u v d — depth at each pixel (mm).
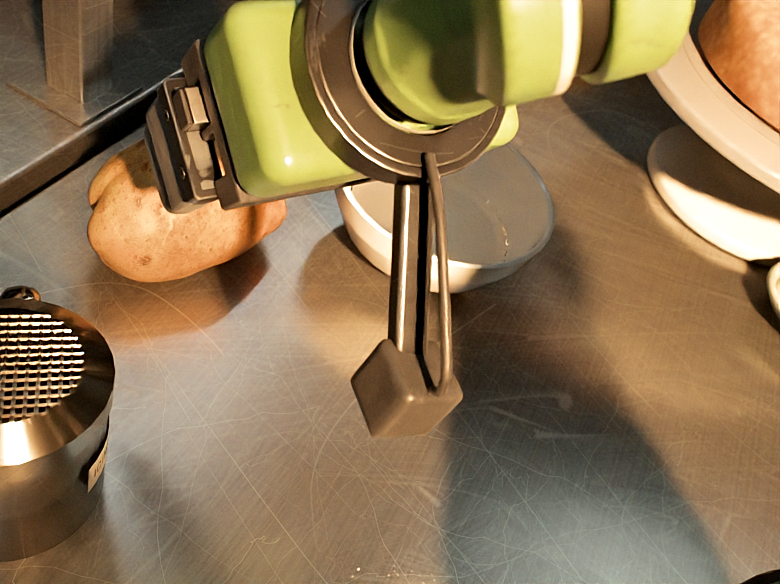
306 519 367
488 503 402
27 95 493
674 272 578
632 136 688
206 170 261
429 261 233
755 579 268
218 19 614
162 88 258
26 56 519
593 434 453
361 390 240
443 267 218
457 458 414
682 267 585
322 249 485
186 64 253
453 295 493
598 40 160
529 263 536
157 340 406
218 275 447
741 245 605
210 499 360
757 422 500
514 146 624
